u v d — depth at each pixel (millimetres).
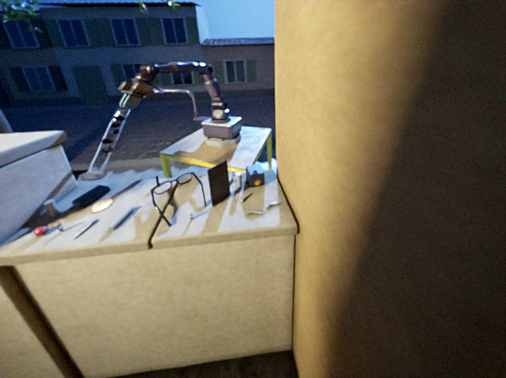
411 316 147
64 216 464
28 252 371
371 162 176
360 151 191
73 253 377
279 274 488
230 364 572
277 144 576
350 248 224
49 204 454
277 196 509
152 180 611
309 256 371
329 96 243
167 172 914
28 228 430
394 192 153
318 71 267
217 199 487
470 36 97
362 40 175
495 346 97
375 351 194
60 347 500
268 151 1220
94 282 439
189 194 532
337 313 272
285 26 400
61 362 500
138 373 561
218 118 950
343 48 205
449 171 112
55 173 527
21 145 452
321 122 271
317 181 303
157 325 507
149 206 488
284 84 444
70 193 558
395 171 150
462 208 107
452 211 112
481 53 93
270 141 1191
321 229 303
